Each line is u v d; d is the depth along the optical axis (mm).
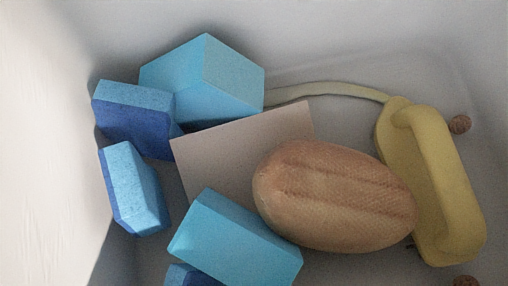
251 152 399
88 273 311
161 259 406
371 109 455
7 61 276
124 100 340
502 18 401
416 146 402
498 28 406
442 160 346
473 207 334
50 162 294
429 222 379
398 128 408
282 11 388
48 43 331
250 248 321
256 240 320
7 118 261
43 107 303
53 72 330
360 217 340
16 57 287
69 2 331
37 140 286
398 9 421
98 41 373
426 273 401
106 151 336
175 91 351
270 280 322
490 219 416
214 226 320
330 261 404
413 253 406
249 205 409
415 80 465
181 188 429
